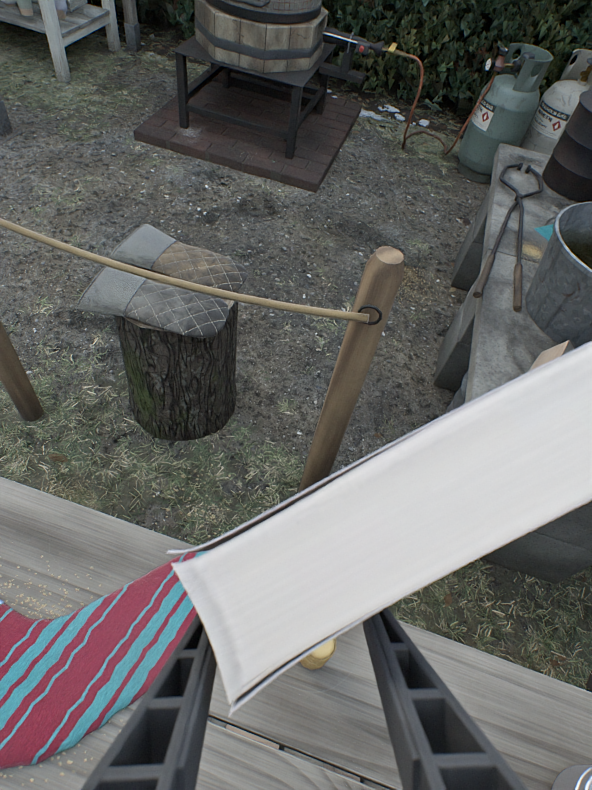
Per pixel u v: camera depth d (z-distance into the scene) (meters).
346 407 1.007
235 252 2.149
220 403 1.495
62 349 1.710
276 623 0.087
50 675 0.385
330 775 0.375
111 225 2.158
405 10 3.036
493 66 2.406
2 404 1.546
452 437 0.092
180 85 2.490
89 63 3.092
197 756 0.081
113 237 2.110
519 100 2.459
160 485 1.449
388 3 2.886
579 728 0.416
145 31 3.511
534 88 2.456
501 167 1.809
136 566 0.449
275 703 0.398
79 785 0.355
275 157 2.593
